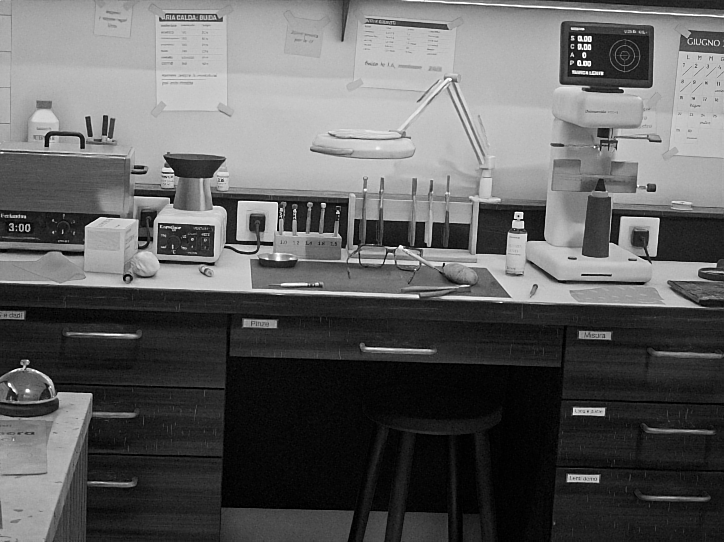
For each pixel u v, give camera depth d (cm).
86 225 314.7
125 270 301.8
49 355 291.0
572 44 314.8
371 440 333.7
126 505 297.4
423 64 343.3
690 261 347.9
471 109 346.0
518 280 315.7
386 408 320.1
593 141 323.8
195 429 295.7
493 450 358.7
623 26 316.6
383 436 332.9
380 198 332.6
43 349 290.7
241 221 337.7
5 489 170.0
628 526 305.8
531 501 323.6
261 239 338.8
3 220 313.6
